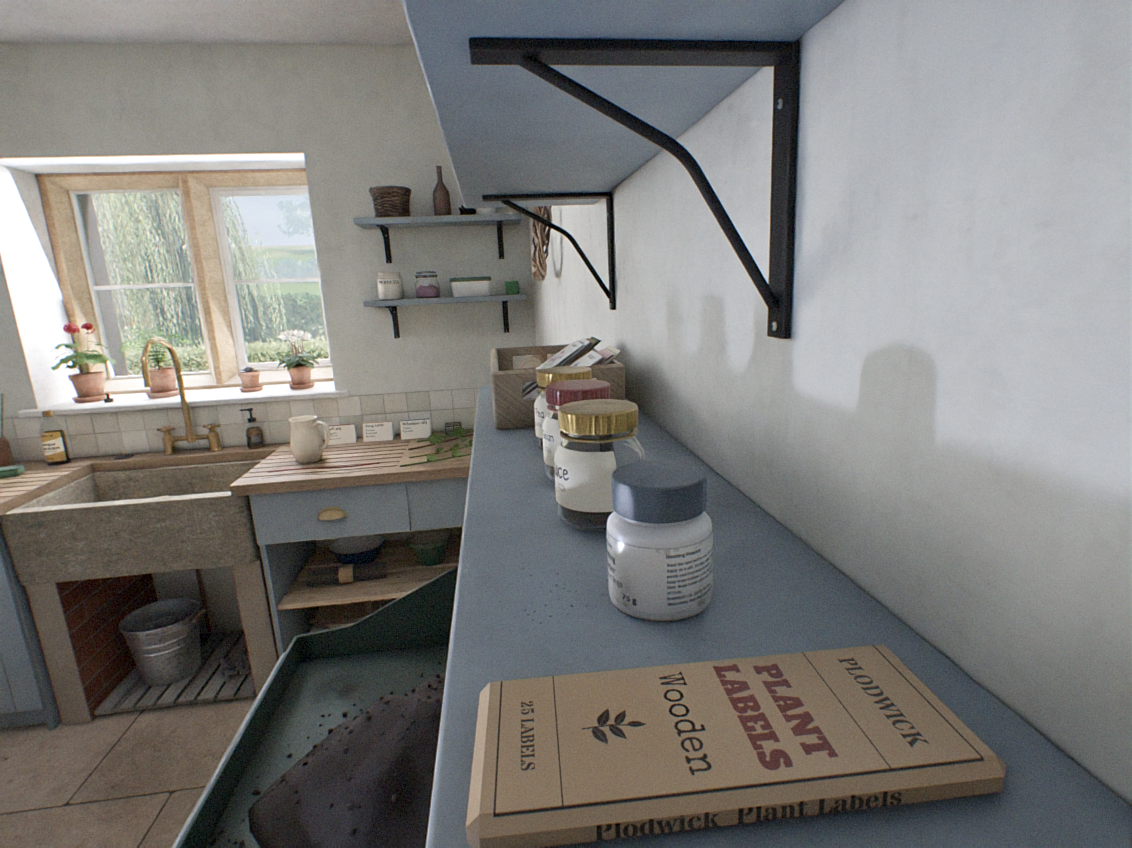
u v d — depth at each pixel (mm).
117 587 2479
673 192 605
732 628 291
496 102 439
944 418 258
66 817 1848
